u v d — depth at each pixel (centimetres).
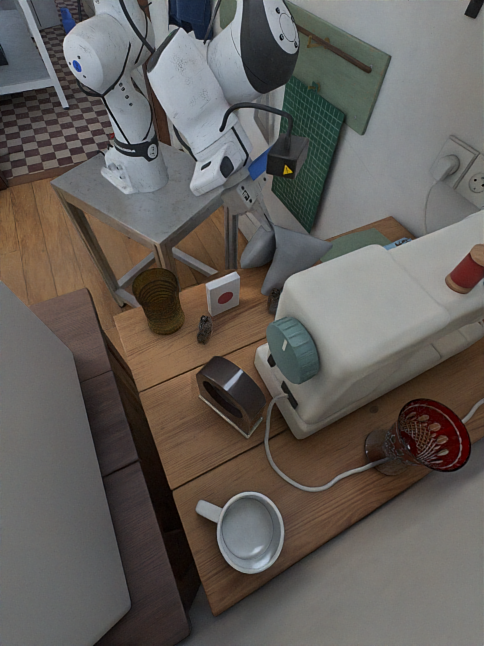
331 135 89.9
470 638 15.1
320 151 96.5
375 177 84.9
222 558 42.9
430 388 57.1
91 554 34.1
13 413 30.2
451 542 25.2
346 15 74.9
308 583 34.4
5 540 22.6
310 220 114.6
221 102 44.7
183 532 78.3
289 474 48.8
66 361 52.1
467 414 54.7
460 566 21.3
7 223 184.3
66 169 214.0
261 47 39.9
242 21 39.7
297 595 32.8
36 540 26.0
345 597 26.3
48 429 36.0
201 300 66.3
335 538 45.9
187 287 162.5
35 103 263.8
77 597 28.4
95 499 41.1
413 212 78.3
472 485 35.0
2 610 19.9
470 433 53.0
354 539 40.3
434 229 74.8
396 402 55.5
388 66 70.3
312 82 89.2
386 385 49.1
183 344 60.5
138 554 42.8
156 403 54.1
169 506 78.6
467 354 61.2
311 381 35.9
